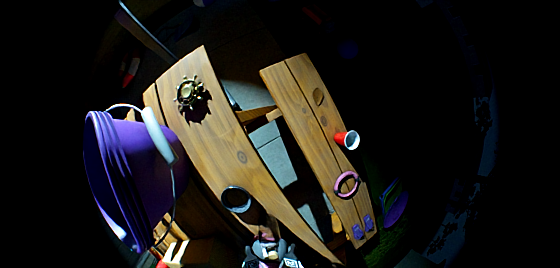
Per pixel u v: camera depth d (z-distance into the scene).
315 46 1.032
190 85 0.185
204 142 0.204
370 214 0.693
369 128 1.178
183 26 0.668
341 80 1.092
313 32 1.026
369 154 1.189
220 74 0.867
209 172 0.206
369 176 1.205
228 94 0.746
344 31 1.100
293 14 0.978
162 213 0.093
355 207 0.664
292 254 0.123
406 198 1.247
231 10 0.840
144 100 0.163
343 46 0.920
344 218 0.635
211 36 0.822
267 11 0.921
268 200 0.232
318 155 0.579
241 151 0.220
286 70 0.538
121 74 0.456
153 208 0.073
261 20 0.914
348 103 1.112
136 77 0.619
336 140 0.570
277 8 0.940
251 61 0.916
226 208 0.201
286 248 0.141
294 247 0.142
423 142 1.559
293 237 0.246
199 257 0.129
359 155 1.156
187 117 0.195
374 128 1.196
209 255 0.138
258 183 0.227
